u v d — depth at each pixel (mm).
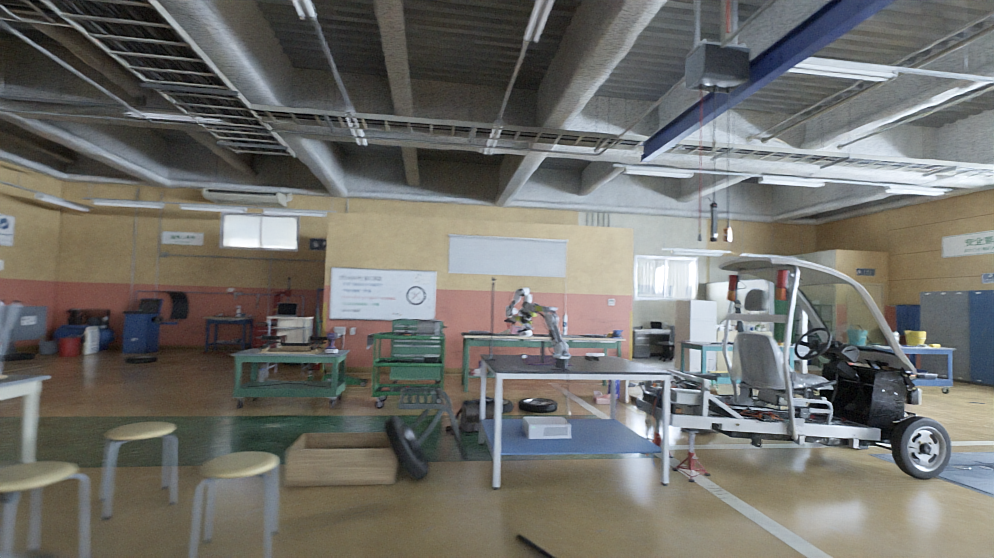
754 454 4049
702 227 12743
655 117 8008
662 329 12158
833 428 3627
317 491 2995
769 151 6890
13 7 3989
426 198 11484
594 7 4978
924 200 10130
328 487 3064
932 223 10141
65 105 6657
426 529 2532
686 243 12660
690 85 4450
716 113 4995
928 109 7959
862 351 4111
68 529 2421
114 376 7013
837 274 3585
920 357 10286
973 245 9348
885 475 3608
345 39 6403
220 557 2200
